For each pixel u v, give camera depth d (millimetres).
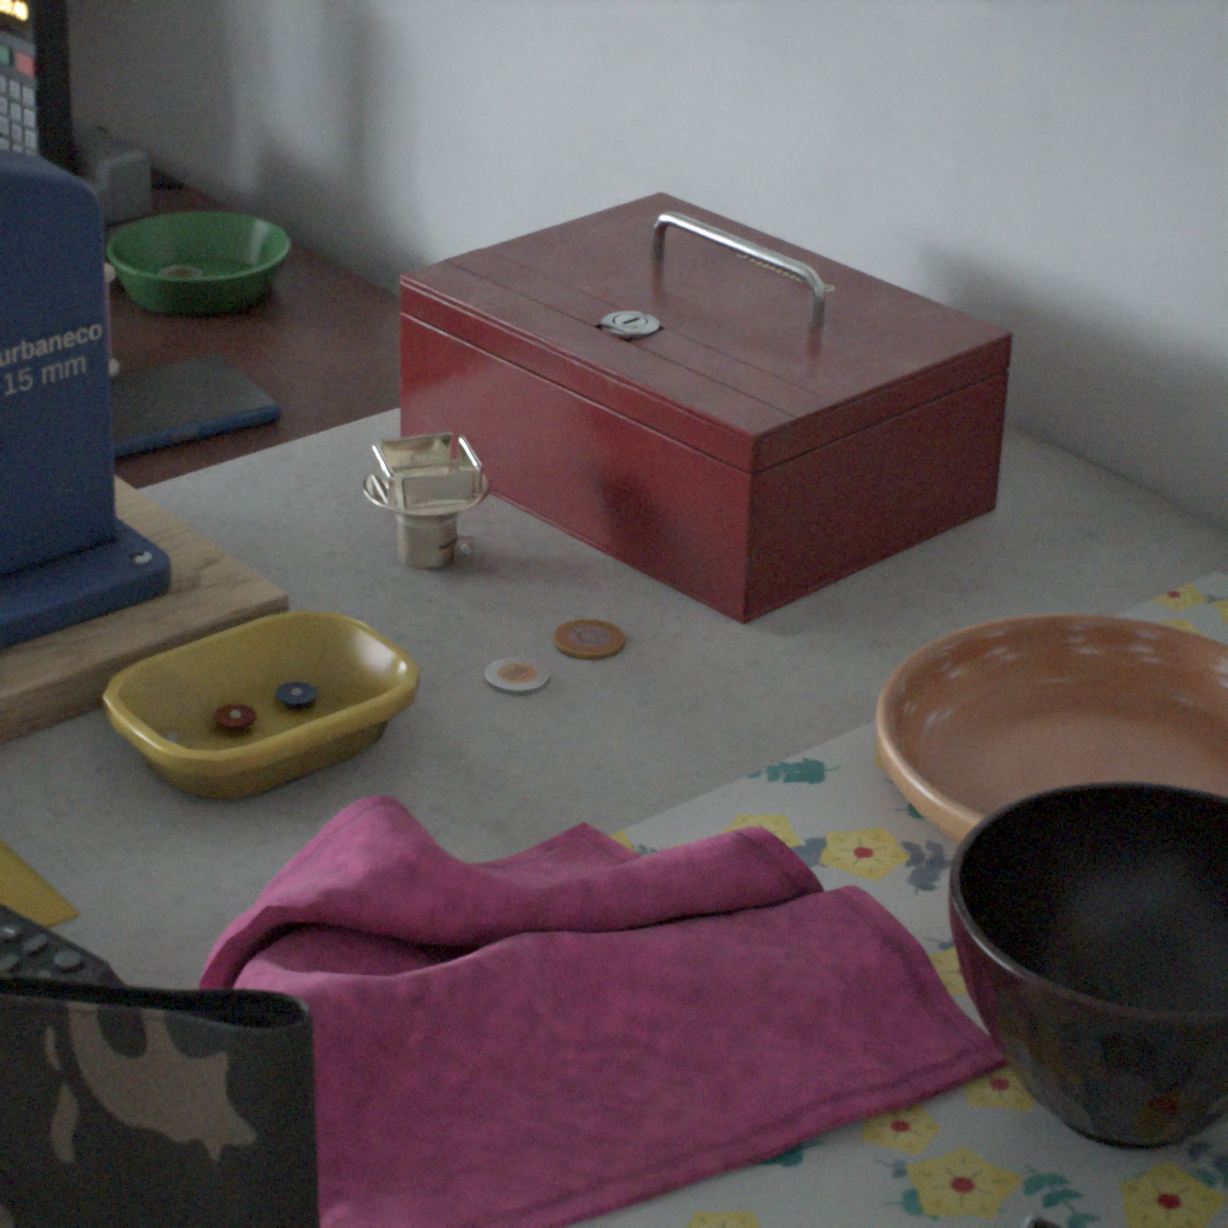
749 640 1100
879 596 1133
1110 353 1222
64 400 1044
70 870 953
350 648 1048
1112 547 1176
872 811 998
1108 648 1062
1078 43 1183
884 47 1272
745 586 1102
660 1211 814
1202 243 1164
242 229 1610
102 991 740
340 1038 826
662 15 1382
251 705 1044
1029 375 1264
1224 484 1193
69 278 1024
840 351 1141
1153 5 1145
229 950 869
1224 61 1126
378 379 1487
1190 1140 847
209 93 1723
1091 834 881
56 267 1019
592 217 1257
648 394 1107
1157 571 1159
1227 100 1131
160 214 1680
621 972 880
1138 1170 834
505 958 861
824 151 1323
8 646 1037
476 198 1543
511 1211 807
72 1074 742
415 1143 831
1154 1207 820
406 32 1548
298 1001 737
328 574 1135
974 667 1052
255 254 1605
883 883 960
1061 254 1227
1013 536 1181
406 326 1203
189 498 1188
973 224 1263
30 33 1567
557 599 1123
